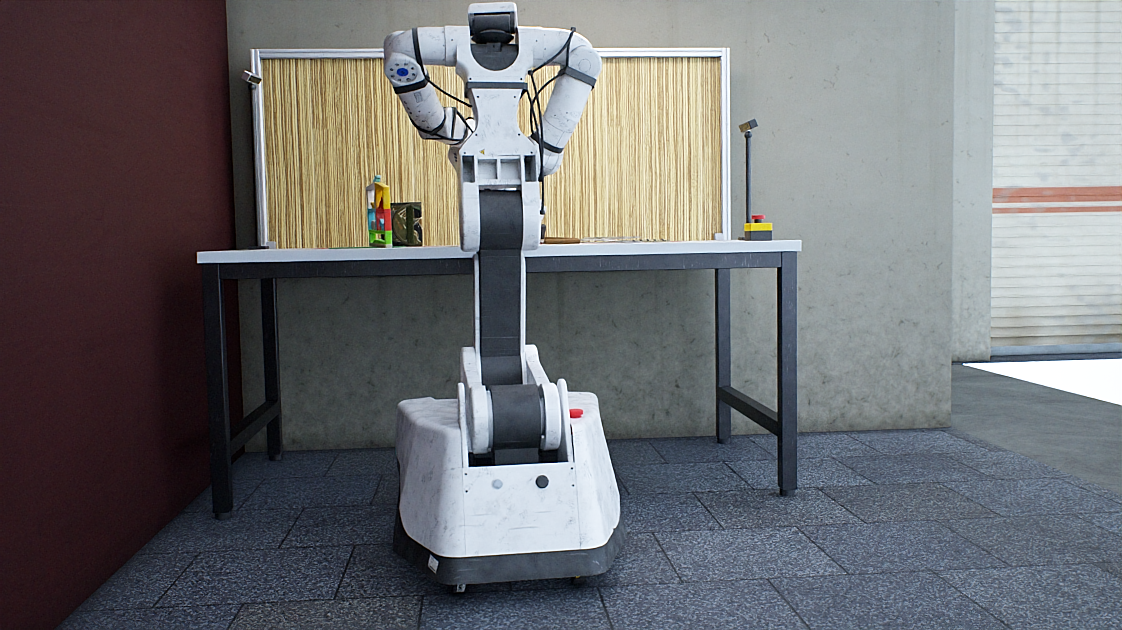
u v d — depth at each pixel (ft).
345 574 7.918
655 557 8.194
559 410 7.383
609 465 8.017
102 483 7.842
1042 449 11.992
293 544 8.731
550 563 7.185
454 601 7.282
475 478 7.240
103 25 8.106
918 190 13.124
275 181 12.061
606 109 12.346
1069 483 10.320
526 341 12.830
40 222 6.837
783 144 12.929
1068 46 20.583
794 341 9.913
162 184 9.544
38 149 6.834
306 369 12.619
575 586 7.548
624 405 12.998
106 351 7.996
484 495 7.219
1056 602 7.044
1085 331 21.052
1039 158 20.701
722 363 12.509
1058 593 7.216
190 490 10.216
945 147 13.114
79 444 7.410
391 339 12.682
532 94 12.254
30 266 6.666
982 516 9.191
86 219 7.650
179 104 10.165
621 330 12.924
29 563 6.543
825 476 10.810
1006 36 20.458
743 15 12.766
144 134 9.055
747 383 13.116
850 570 7.790
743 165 12.904
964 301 19.949
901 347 13.258
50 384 6.933
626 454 12.085
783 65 12.855
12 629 6.285
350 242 12.191
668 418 13.060
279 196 12.078
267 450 12.099
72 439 7.285
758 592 7.350
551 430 7.371
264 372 12.027
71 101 7.419
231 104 12.311
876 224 13.109
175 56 10.068
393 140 12.148
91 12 7.855
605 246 9.648
